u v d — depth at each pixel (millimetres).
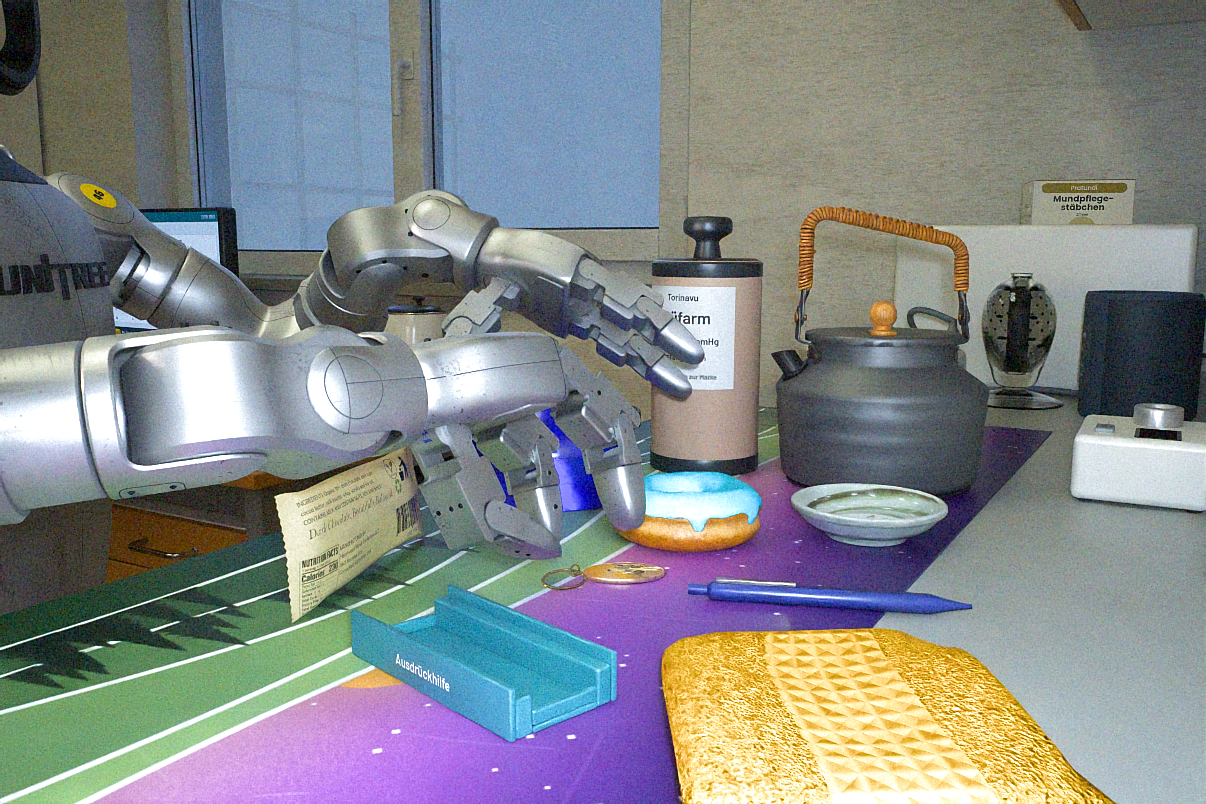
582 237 2191
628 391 2074
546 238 714
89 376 361
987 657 475
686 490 676
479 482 477
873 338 750
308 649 477
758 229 1892
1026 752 343
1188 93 1531
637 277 2165
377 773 366
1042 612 533
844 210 787
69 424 356
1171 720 413
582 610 528
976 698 378
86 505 665
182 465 373
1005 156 1667
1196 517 720
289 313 824
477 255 730
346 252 719
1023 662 469
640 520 522
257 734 394
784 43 1823
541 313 749
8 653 471
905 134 1740
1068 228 1272
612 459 522
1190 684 447
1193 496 725
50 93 2871
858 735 360
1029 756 340
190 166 2804
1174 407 796
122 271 817
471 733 396
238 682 441
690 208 1954
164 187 2807
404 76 2362
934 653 420
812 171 1828
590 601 542
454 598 499
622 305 699
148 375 371
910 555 624
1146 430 767
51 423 355
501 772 367
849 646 434
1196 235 1209
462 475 470
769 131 1857
